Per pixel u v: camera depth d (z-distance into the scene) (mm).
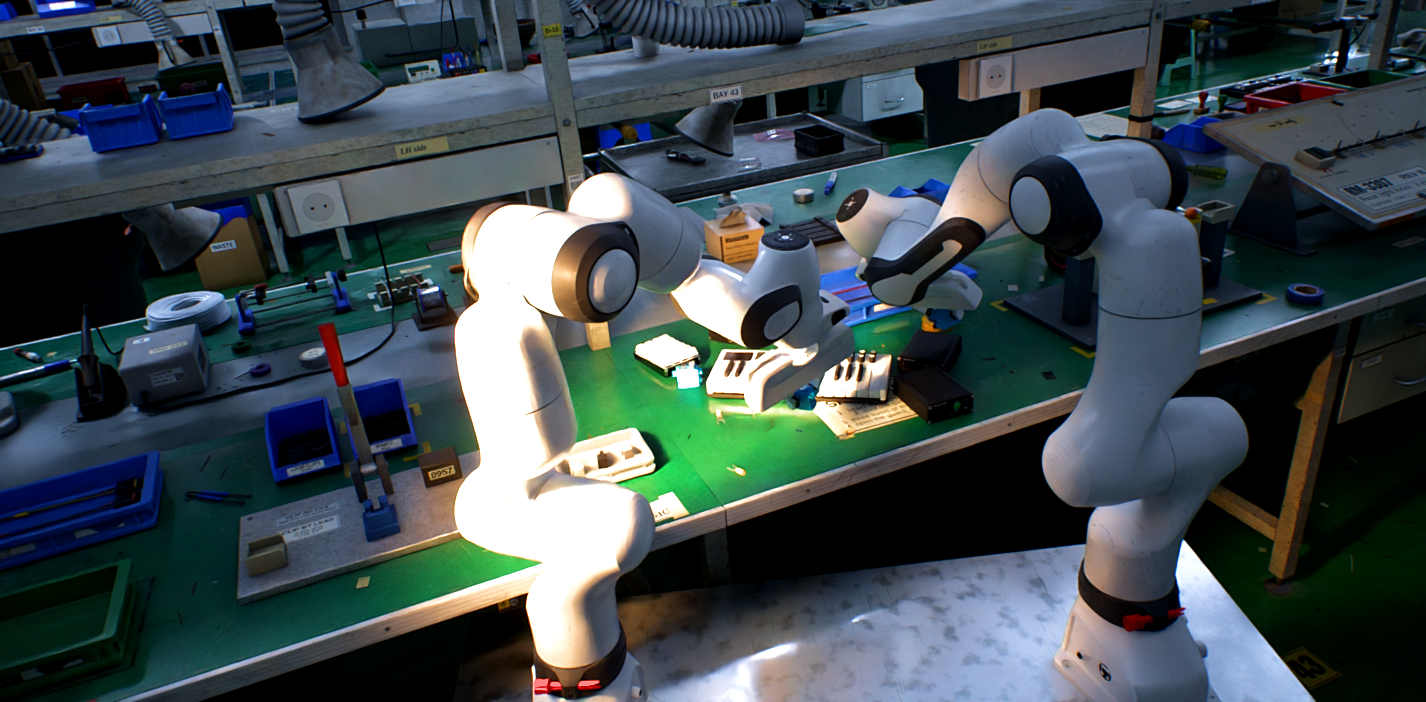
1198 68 7104
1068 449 1139
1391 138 2237
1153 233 1058
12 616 1353
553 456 1066
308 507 1531
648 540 1122
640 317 2108
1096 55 2186
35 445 1827
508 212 1049
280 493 1601
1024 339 1856
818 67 1932
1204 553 2435
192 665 1252
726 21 1959
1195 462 1142
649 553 2631
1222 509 2583
